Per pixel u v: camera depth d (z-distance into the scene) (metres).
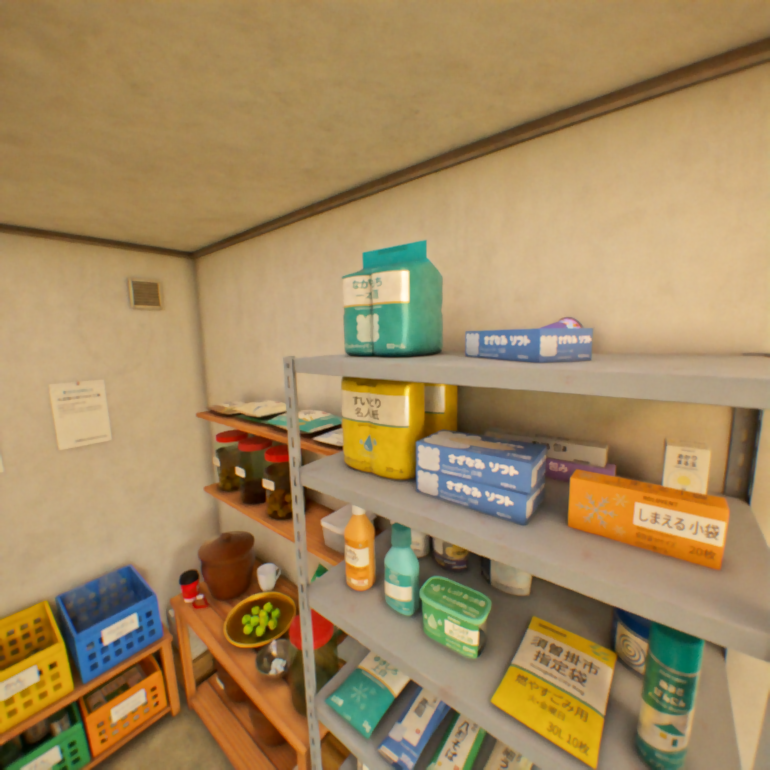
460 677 0.671
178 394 1.986
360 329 0.818
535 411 0.908
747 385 0.348
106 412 1.721
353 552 0.901
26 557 1.520
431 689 0.671
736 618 0.384
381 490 0.745
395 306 0.763
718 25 0.542
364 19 0.535
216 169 1.010
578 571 0.475
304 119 0.788
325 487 0.799
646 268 0.727
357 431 0.839
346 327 0.848
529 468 0.582
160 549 1.962
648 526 0.512
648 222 0.715
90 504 1.696
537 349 0.564
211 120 0.779
